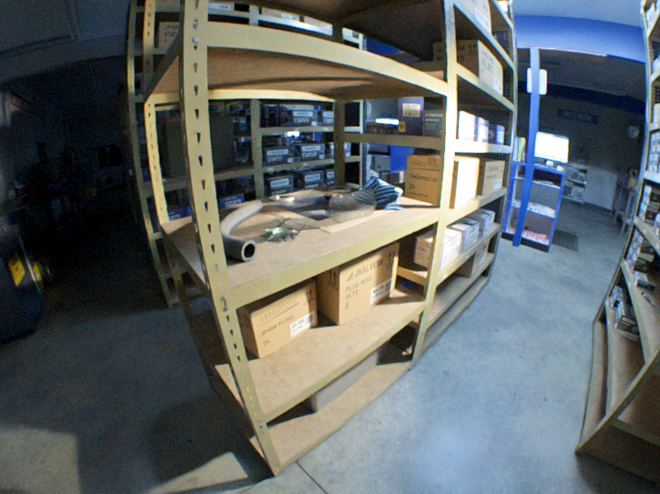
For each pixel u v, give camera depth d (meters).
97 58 2.004
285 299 0.901
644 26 0.534
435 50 1.142
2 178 1.709
